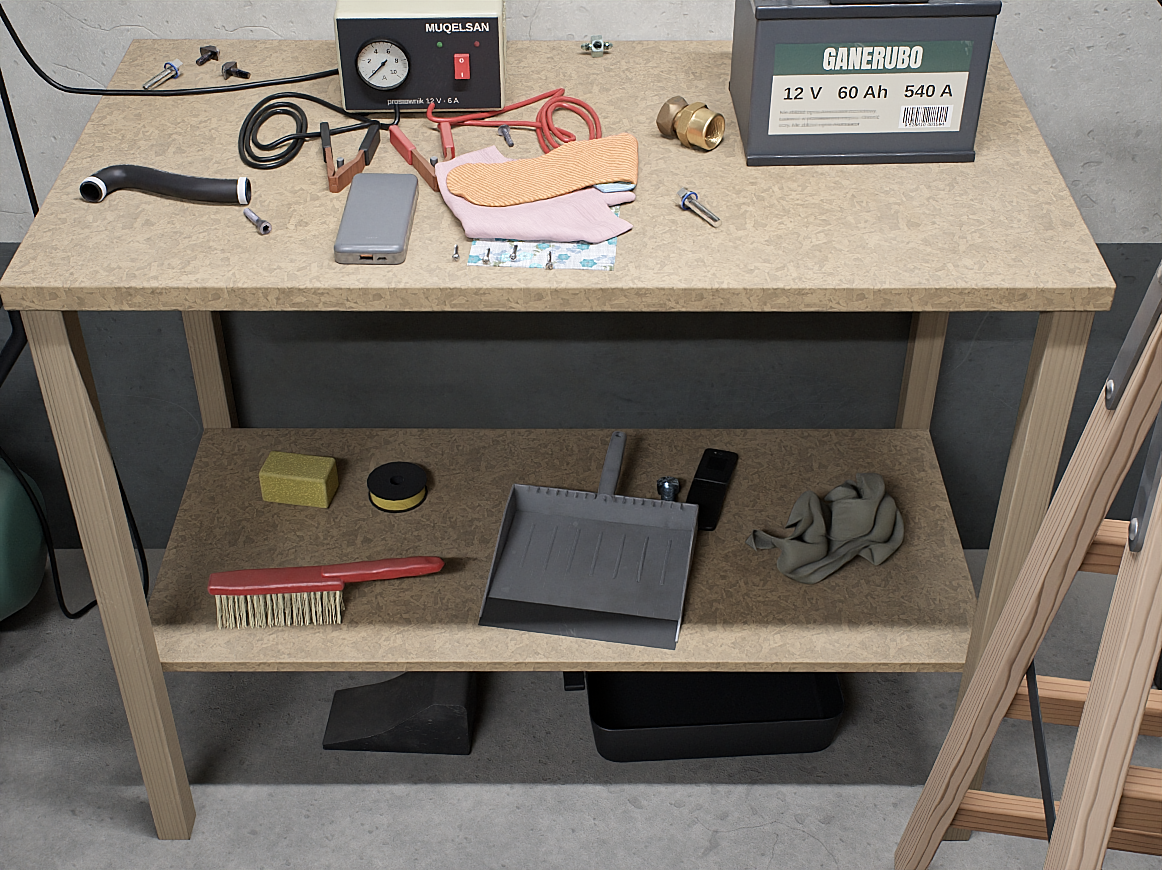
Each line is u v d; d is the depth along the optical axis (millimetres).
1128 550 1062
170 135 1706
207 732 2130
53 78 1944
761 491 2098
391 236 1499
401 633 1887
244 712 2158
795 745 2080
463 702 2042
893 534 1998
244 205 1586
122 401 2249
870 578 1963
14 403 2251
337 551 2003
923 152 1650
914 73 1597
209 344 2124
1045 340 1522
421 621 1903
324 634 1886
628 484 2109
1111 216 2061
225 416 2199
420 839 1989
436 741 2080
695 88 1799
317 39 1910
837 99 1612
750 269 1489
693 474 2126
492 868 1954
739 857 1967
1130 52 1920
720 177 1632
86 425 1581
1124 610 1049
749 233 1542
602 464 2143
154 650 1820
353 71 1695
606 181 1599
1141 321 1100
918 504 2077
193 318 2098
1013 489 1635
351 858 1966
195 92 1780
